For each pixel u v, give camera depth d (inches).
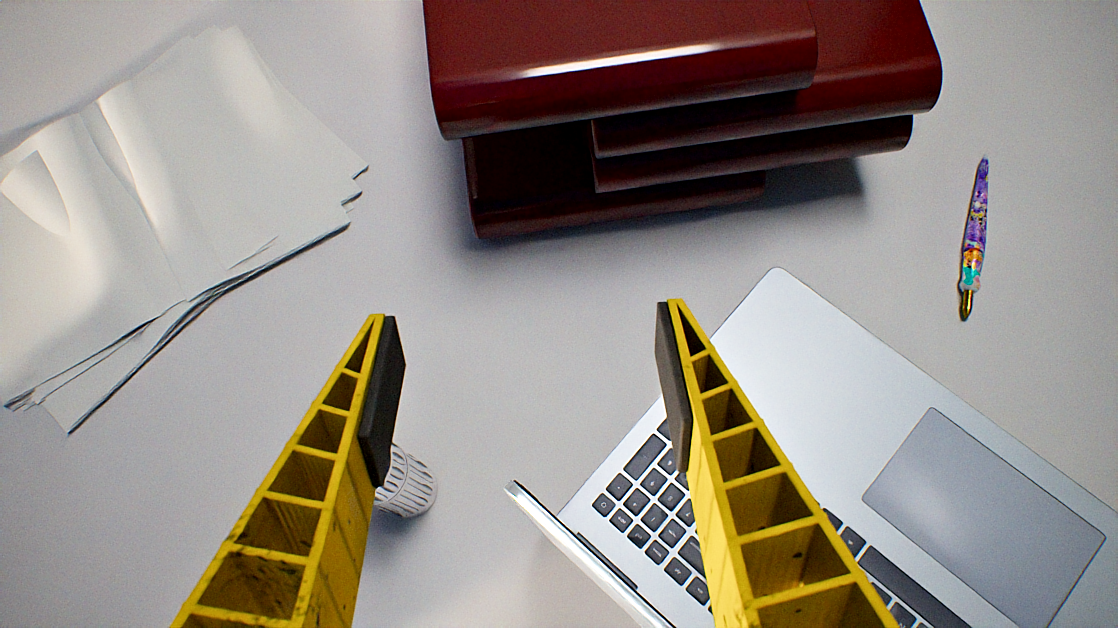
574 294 22.51
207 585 4.00
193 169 23.99
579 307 22.37
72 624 20.14
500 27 17.02
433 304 22.64
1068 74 24.12
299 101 25.29
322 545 4.16
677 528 19.72
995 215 22.65
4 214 24.02
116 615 20.16
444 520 20.54
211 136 24.57
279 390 22.00
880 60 18.32
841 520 19.60
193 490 21.16
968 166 23.23
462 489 20.79
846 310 21.91
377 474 5.18
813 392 20.75
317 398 5.13
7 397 21.98
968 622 18.66
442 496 20.75
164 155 24.10
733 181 21.74
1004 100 23.93
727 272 22.49
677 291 22.37
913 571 19.11
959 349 21.37
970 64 24.43
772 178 23.44
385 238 23.44
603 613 19.56
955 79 24.27
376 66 25.60
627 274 22.63
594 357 21.84
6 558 20.80
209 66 25.52
